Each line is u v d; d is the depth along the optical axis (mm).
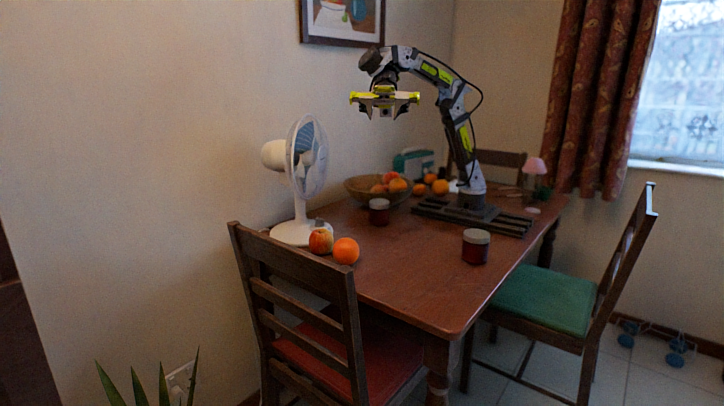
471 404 1499
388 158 1881
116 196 938
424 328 808
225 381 1339
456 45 2144
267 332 1121
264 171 1286
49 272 860
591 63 1624
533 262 2181
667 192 1710
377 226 1313
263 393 1183
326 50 1400
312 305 1641
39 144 800
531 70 1934
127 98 914
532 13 1867
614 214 1863
